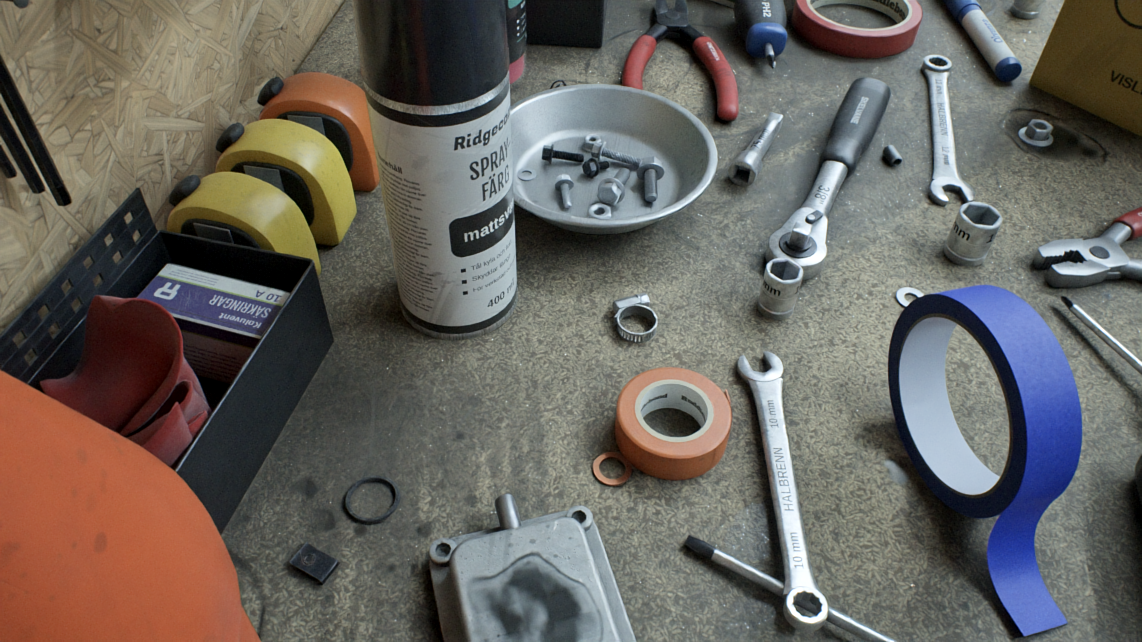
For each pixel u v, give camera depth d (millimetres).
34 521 149
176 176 526
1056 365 349
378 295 500
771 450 423
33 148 389
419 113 377
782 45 670
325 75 535
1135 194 574
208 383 452
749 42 669
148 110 490
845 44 677
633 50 661
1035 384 345
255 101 611
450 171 399
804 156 595
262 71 615
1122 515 412
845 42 676
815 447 435
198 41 531
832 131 588
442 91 370
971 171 588
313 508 406
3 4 379
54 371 394
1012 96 650
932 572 390
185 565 180
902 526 406
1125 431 445
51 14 408
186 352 440
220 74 561
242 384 388
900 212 558
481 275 450
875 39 671
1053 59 639
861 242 538
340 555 391
